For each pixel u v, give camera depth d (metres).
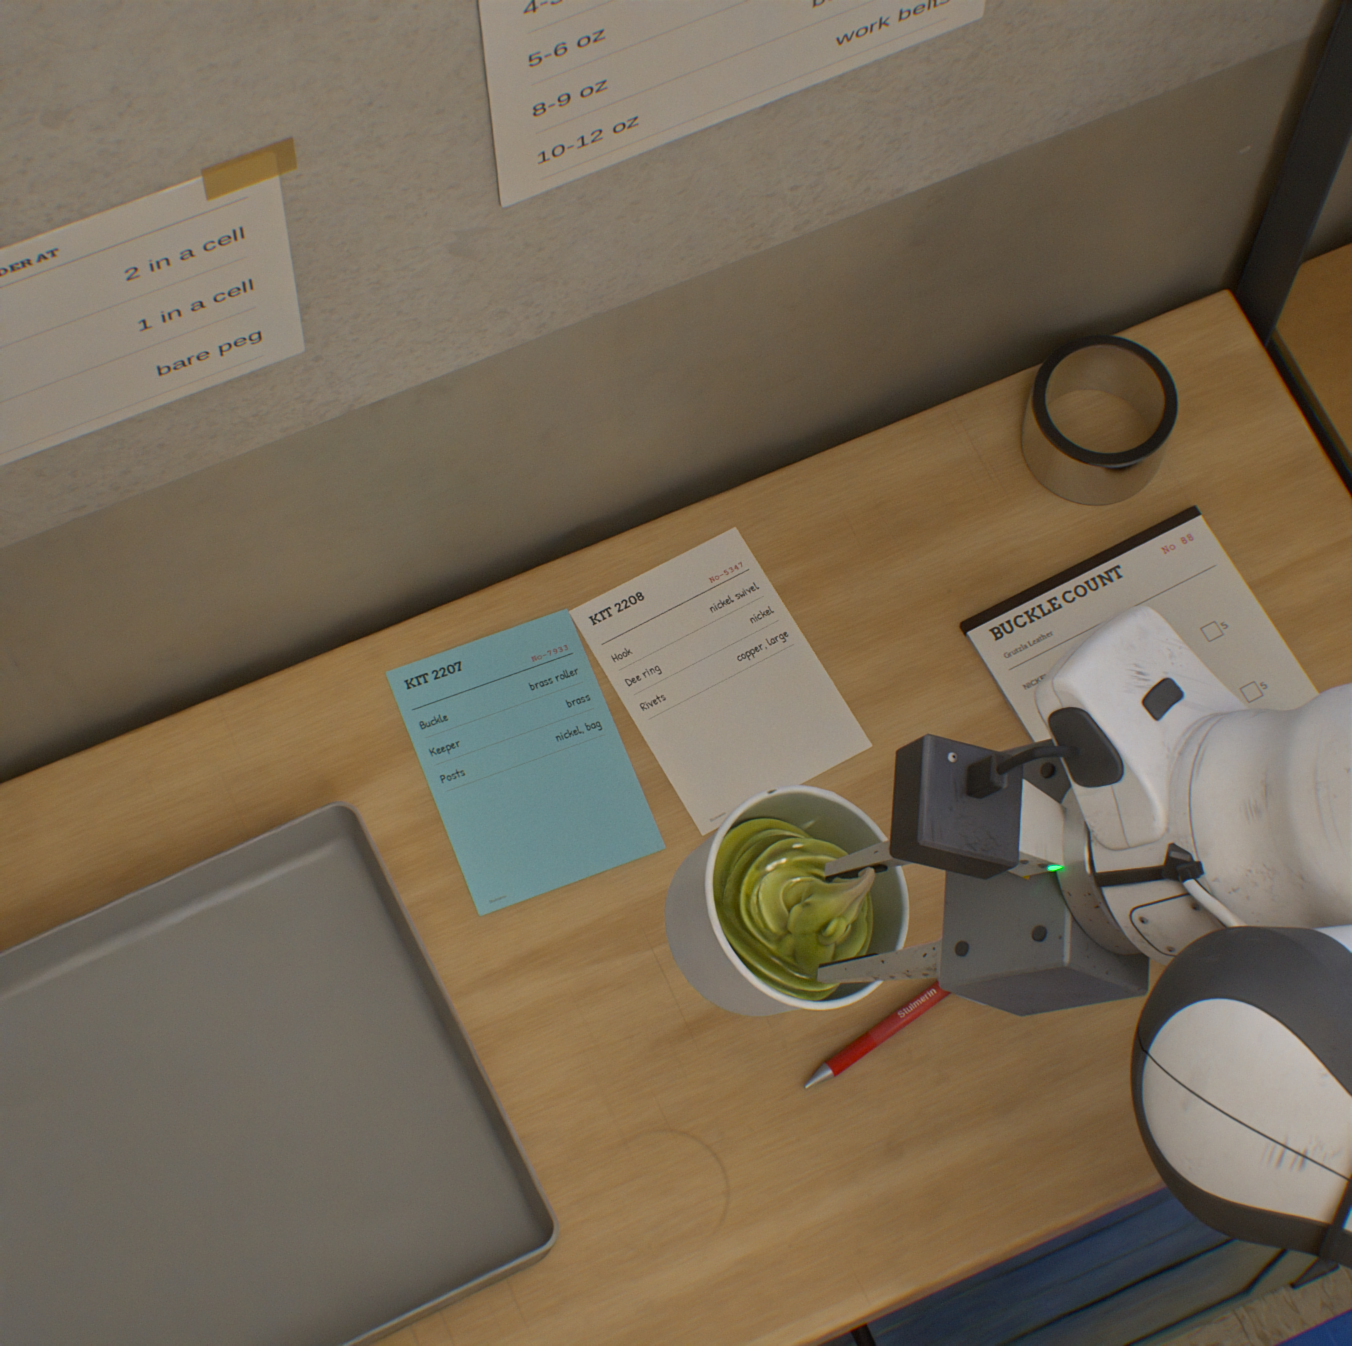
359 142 1.339
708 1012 1.662
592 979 1.668
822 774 1.714
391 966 1.665
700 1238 1.617
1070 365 1.769
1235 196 1.773
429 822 1.700
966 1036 1.660
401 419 1.576
